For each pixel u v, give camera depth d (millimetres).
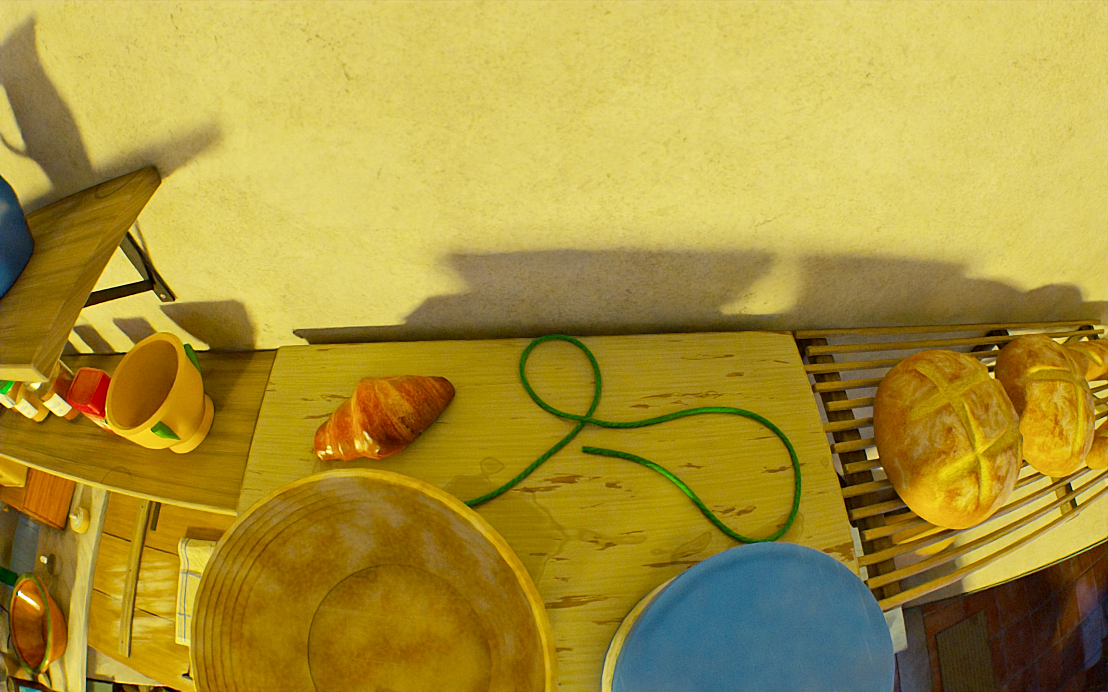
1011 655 1241
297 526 319
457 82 297
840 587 257
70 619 690
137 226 352
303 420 444
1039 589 1404
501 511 400
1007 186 357
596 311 519
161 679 685
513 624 309
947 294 516
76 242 241
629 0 254
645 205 400
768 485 413
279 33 242
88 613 739
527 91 307
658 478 420
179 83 250
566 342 507
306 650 305
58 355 200
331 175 349
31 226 268
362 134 322
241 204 359
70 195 290
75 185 290
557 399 467
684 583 266
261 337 523
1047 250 436
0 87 165
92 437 442
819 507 398
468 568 342
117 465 425
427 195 377
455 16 256
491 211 397
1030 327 568
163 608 803
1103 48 184
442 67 286
